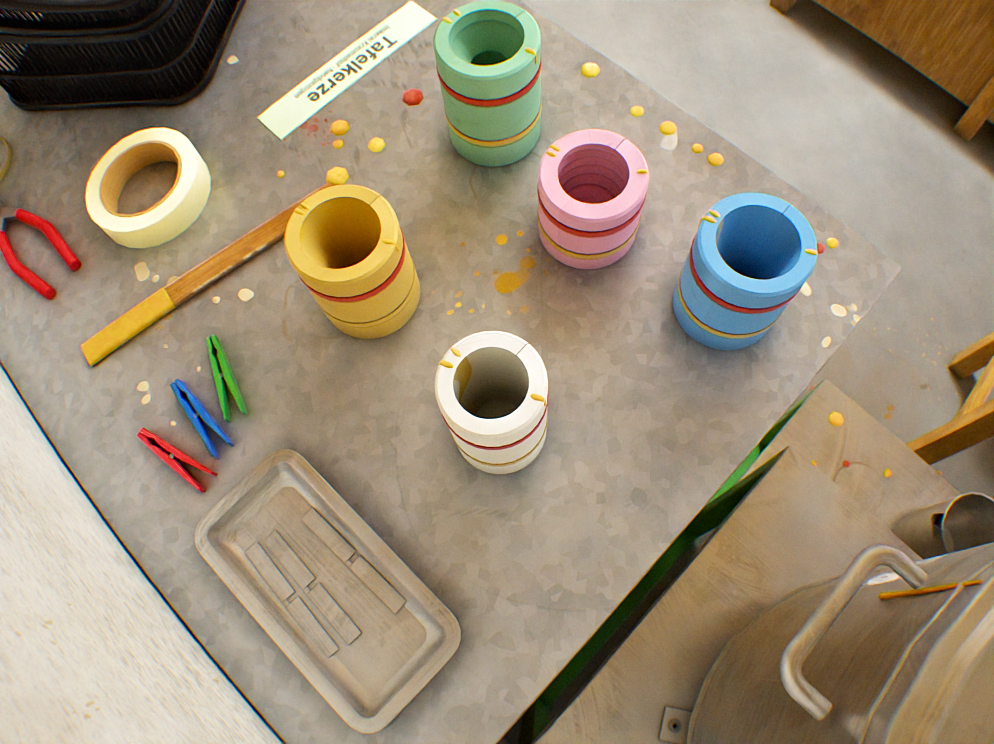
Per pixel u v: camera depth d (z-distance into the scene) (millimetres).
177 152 612
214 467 544
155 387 569
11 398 552
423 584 489
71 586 400
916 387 1413
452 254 597
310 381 564
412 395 557
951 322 1457
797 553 723
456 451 540
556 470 531
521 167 624
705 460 529
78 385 573
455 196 617
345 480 536
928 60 1535
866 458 972
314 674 472
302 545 517
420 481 533
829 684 382
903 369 1427
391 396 557
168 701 390
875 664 343
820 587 603
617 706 683
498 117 563
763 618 630
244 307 589
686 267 518
